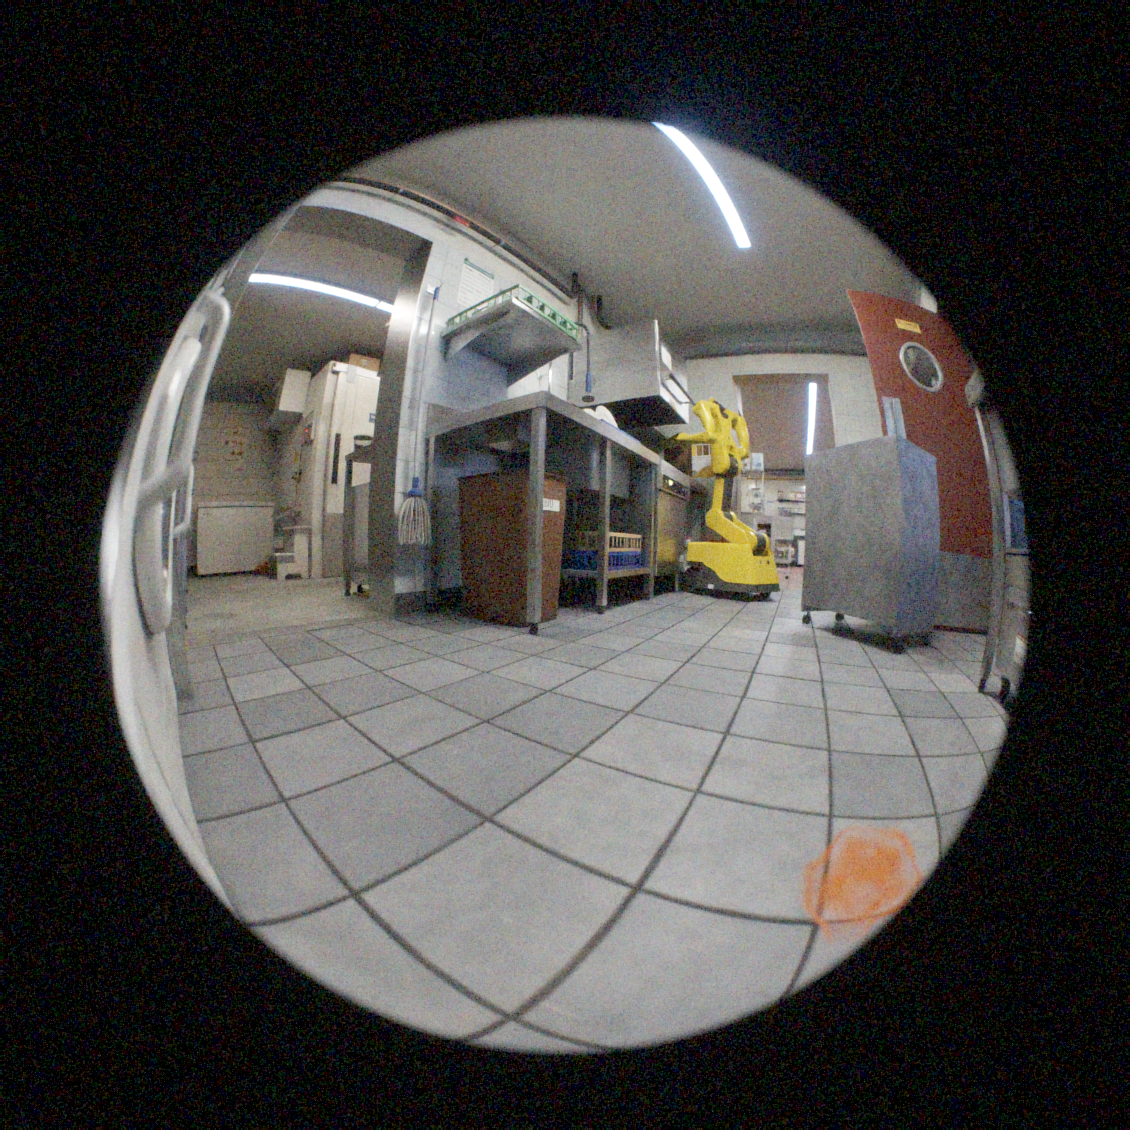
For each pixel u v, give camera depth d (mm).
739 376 3154
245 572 3718
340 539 3308
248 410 3579
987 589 1079
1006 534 941
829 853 296
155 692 248
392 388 1600
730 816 412
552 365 2461
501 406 1414
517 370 2061
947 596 1290
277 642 1085
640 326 2237
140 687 168
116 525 69
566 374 2610
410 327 1519
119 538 73
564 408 1408
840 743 550
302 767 457
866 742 530
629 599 2399
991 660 513
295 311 2258
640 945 229
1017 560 374
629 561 2458
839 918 183
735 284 2258
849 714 659
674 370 2464
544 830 405
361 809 398
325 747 531
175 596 514
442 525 1855
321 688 769
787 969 144
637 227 1772
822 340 2487
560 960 214
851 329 2302
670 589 2996
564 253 2146
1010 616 419
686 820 416
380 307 2555
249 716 561
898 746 481
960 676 704
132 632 173
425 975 173
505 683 912
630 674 1000
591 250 2097
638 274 2367
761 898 260
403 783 475
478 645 1249
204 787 306
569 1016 143
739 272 2078
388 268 2077
